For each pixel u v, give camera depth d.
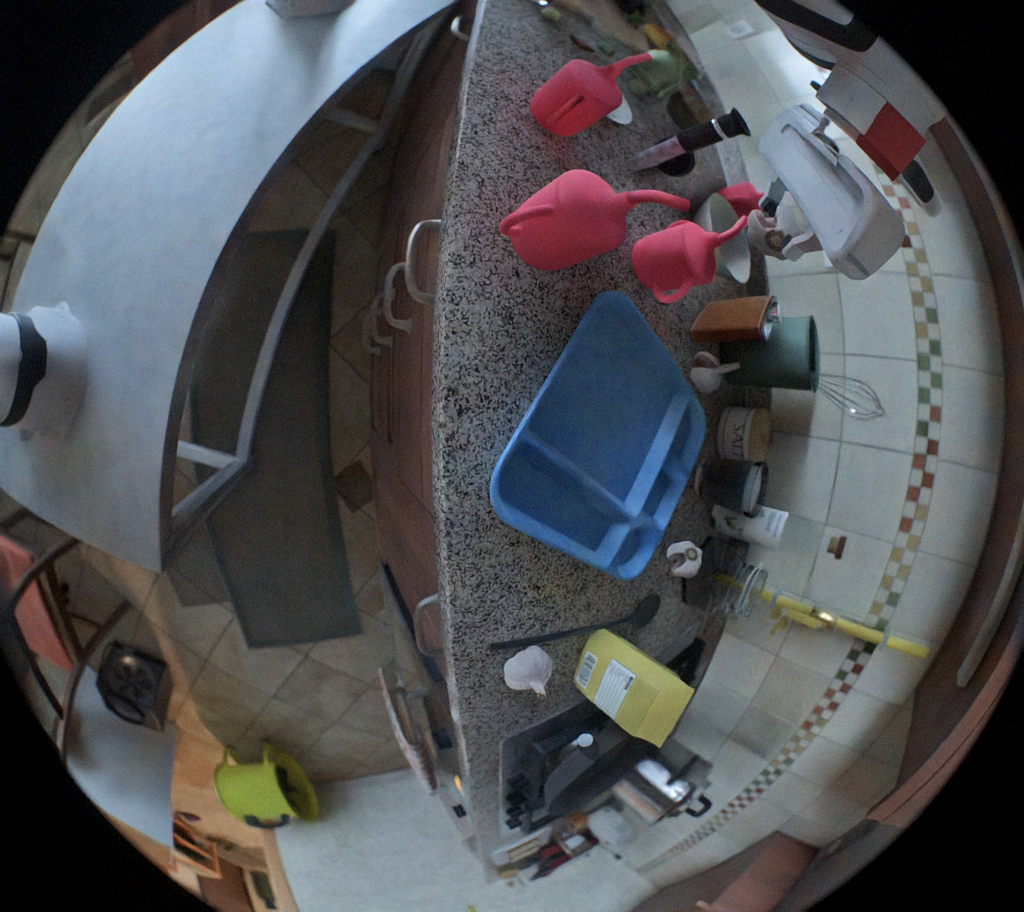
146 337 0.217
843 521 0.381
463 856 0.747
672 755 0.493
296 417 0.925
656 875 0.464
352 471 1.048
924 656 0.151
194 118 0.147
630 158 0.321
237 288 0.748
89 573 0.467
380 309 0.720
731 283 0.478
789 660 0.430
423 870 0.619
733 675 0.540
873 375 0.322
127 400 0.213
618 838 0.556
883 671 0.234
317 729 1.028
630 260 0.337
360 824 0.831
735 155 0.429
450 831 0.905
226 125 0.187
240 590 0.860
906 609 0.233
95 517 0.187
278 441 0.904
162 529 0.260
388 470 0.678
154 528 0.246
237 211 0.247
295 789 0.768
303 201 0.792
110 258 0.151
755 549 0.540
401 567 0.695
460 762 0.350
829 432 0.409
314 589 1.009
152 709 0.409
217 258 0.251
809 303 0.409
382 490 0.810
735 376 0.458
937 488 0.214
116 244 0.151
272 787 0.635
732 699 0.525
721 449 0.486
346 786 1.064
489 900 0.466
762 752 0.406
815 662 0.377
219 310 0.730
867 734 0.198
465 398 0.264
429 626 0.512
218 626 0.810
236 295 0.751
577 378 0.315
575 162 0.281
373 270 0.974
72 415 0.154
